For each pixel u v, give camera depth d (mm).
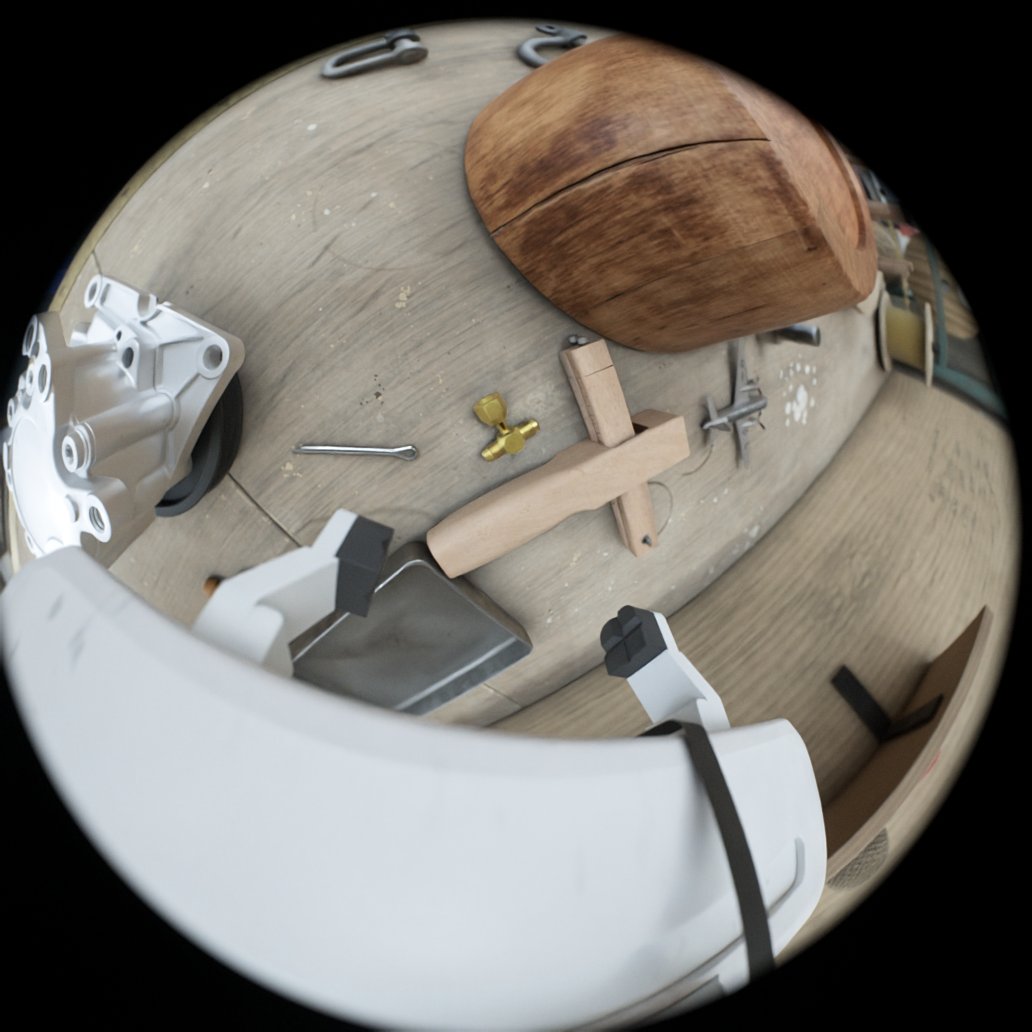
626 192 63
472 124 71
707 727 59
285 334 128
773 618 283
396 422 175
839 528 279
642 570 303
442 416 181
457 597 250
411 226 115
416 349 156
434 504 209
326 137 57
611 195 67
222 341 77
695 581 348
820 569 273
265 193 70
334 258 113
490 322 158
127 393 55
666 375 201
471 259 135
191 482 130
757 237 50
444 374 168
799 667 227
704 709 64
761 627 287
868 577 215
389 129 67
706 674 294
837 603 233
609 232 85
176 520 152
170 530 152
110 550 66
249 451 153
